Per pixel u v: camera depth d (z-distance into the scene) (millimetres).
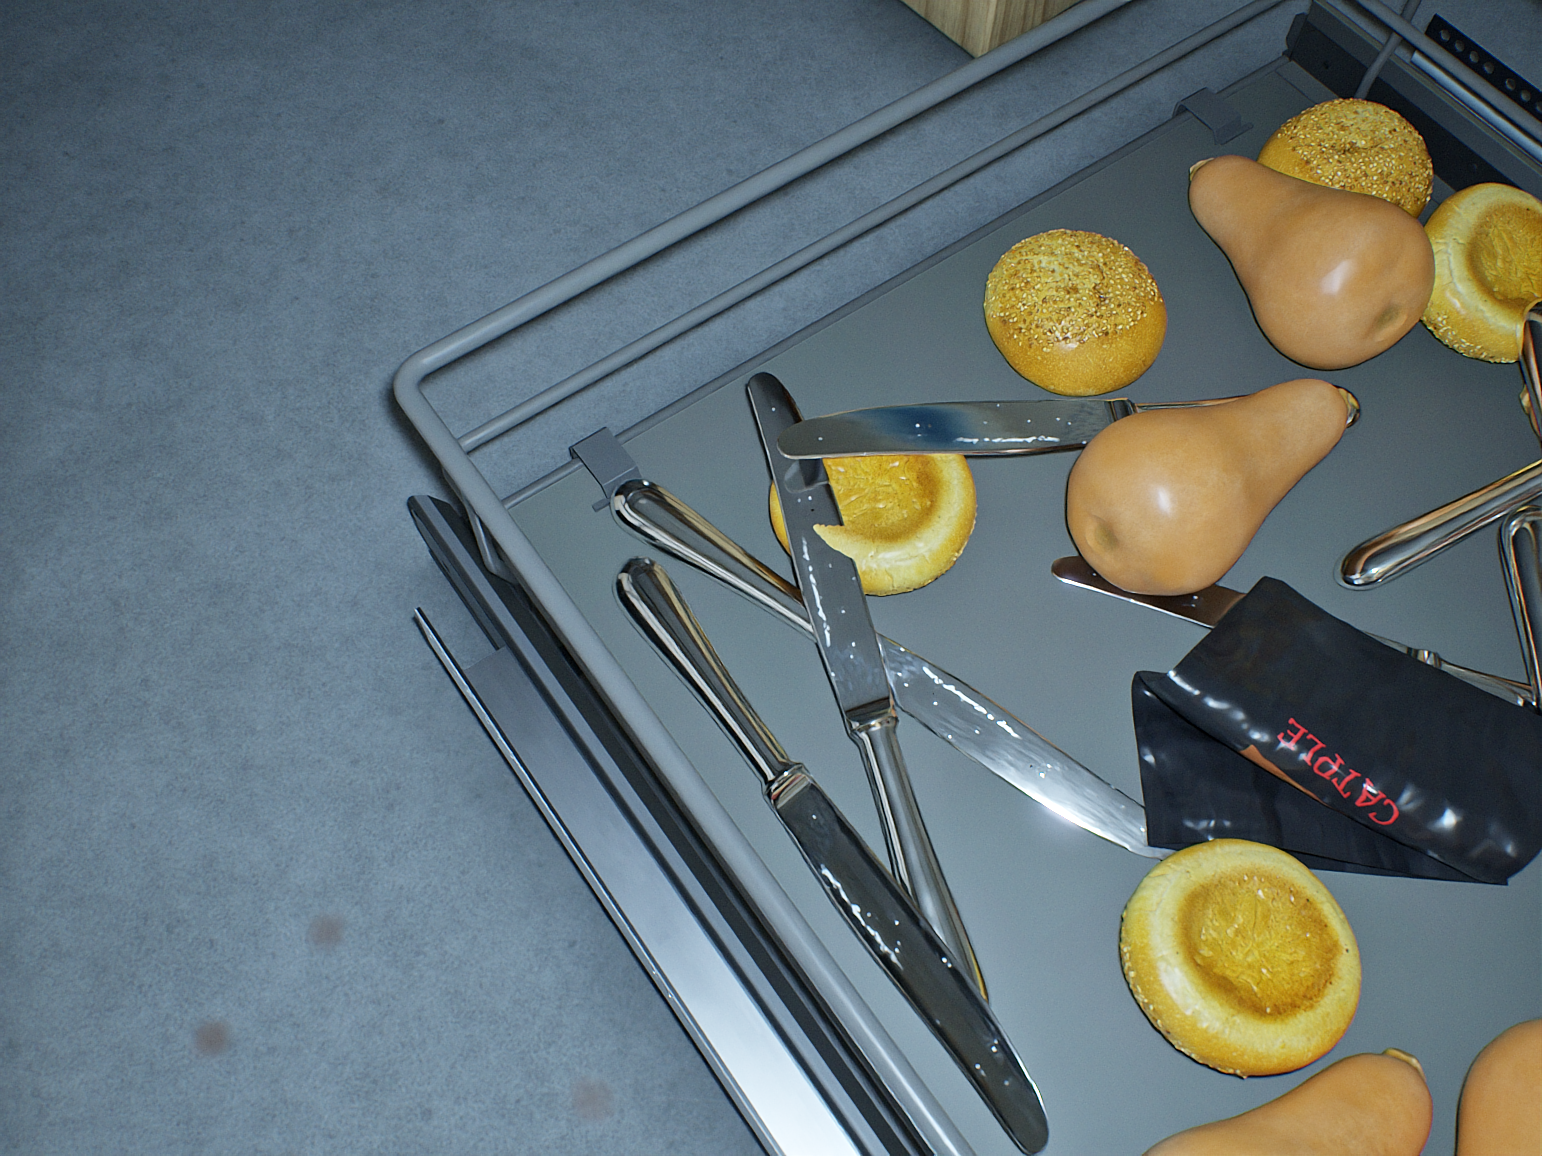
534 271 620
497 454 574
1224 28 601
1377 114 602
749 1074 434
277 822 499
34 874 489
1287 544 540
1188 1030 419
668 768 383
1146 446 479
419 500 511
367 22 693
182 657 529
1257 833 468
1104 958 464
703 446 557
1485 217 562
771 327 607
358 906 485
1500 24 705
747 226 634
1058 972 461
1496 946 467
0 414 580
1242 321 591
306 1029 465
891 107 502
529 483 568
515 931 482
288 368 593
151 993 470
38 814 499
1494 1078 405
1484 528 545
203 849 494
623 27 695
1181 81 683
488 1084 458
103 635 533
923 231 635
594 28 694
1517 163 600
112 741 513
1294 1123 401
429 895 487
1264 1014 419
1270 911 440
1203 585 492
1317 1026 422
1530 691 499
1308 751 467
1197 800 476
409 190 642
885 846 481
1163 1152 393
